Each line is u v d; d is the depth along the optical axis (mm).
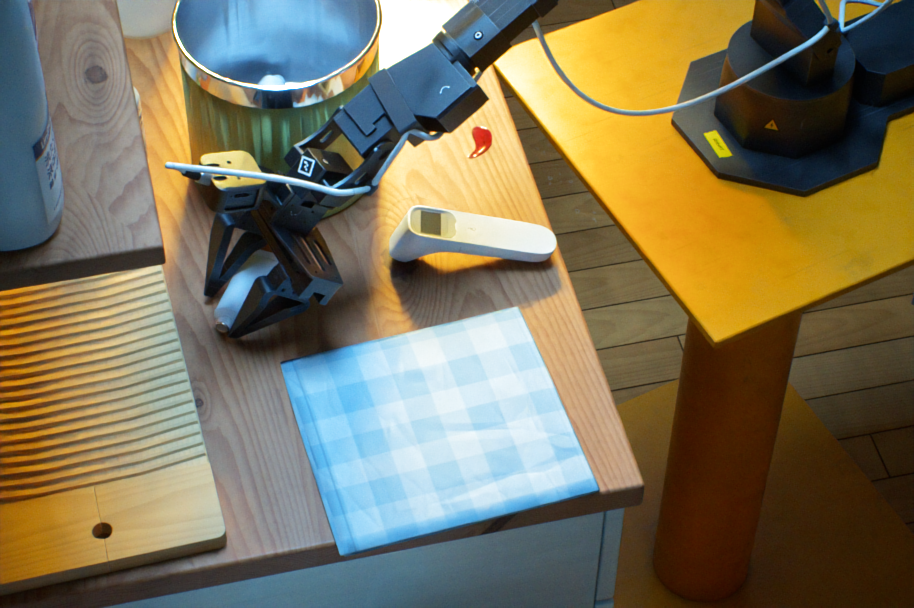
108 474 1669
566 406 1738
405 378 1750
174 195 1893
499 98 1984
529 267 1841
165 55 2017
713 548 2505
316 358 1765
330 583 1699
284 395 1742
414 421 1720
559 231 3029
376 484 1677
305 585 1693
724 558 2525
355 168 1858
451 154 1933
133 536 1626
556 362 1770
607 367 2862
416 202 1892
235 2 1882
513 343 1777
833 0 2154
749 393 2274
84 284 1803
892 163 1998
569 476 1685
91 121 1428
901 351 2888
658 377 2851
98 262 1350
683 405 2353
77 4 1508
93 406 1714
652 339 2896
